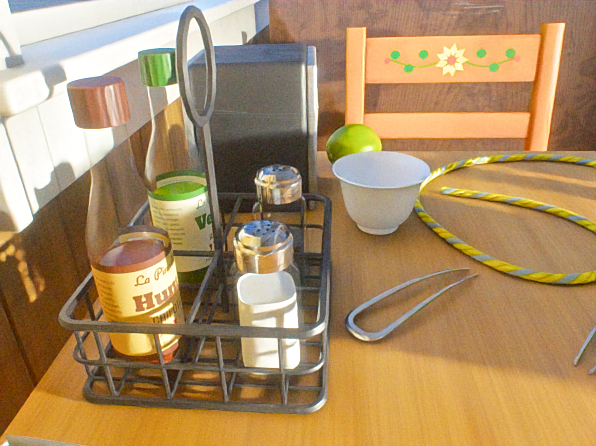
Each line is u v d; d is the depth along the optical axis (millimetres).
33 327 396
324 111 1313
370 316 352
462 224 468
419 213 479
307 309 362
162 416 280
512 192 527
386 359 314
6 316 363
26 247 385
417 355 316
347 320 342
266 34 1498
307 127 458
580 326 336
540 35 912
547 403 279
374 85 1267
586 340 313
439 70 944
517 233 450
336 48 1234
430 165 602
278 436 266
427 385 294
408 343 326
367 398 287
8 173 339
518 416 272
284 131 457
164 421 277
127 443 265
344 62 1248
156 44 533
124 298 267
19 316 378
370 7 1181
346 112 977
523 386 291
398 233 457
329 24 1209
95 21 577
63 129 415
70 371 313
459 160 614
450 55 934
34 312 397
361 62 942
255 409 278
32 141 374
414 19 1183
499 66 934
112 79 237
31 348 394
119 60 447
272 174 330
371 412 278
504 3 1147
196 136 465
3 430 362
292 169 337
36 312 399
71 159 428
